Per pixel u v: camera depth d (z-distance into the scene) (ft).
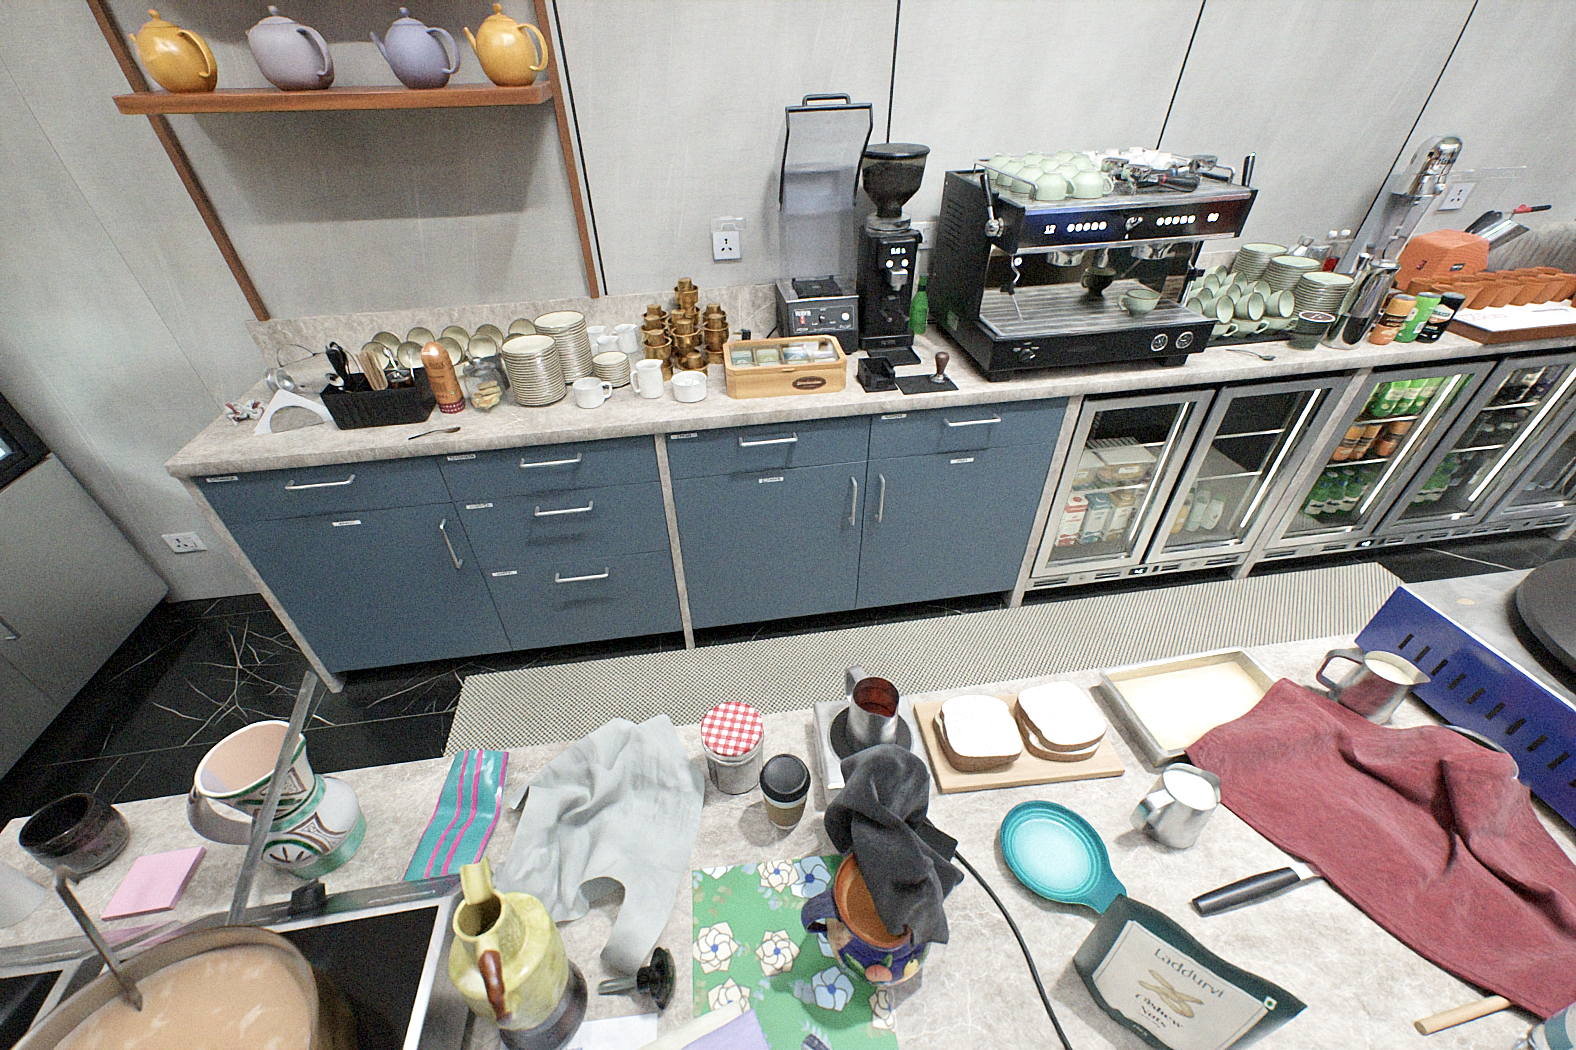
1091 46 6.437
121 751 7.013
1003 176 6.121
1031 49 6.374
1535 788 2.888
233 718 7.308
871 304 6.873
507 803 3.019
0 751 6.397
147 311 6.661
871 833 2.344
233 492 5.847
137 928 2.472
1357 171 7.606
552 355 6.055
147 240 6.292
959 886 2.680
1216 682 3.415
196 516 8.127
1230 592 8.485
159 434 7.439
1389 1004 2.345
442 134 6.097
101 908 2.708
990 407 6.466
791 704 7.258
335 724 7.205
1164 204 5.603
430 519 6.317
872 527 7.206
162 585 8.419
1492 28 6.892
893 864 2.240
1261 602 8.327
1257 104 6.997
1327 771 3.017
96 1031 1.812
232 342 6.947
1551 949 2.392
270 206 6.255
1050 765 3.049
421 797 3.053
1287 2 6.475
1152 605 8.333
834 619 8.312
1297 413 7.428
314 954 2.143
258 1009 1.841
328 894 2.564
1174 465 7.283
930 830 2.828
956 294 6.749
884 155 5.994
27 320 6.569
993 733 3.045
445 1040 2.119
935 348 7.157
